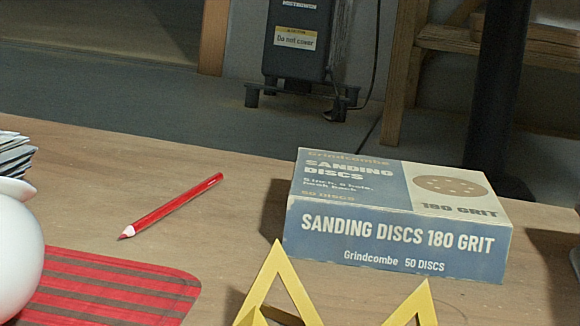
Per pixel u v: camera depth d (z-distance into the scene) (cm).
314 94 225.1
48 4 392.1
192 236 61.9
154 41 319.3
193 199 69.8
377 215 59.4
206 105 224.6
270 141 196.7
